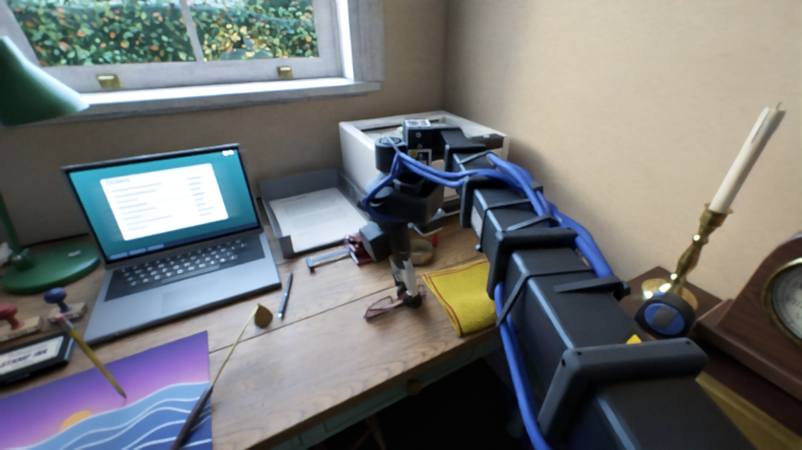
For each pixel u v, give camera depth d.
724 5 0.522
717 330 0.514
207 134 0.929
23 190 0.799
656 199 0.682
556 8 0.764
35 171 0.794
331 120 1.079
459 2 1.033
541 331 0.173
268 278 0.708
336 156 1.146
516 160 0.995
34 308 0.649
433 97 1.220
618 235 0.774
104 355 0.562
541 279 0.186
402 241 0.492
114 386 0.474
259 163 1.033
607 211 0.783
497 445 1.143
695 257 0.562
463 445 1.142
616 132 0.718
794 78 0.478
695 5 0.552
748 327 0.488
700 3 0.546
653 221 0.698
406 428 1.187
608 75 0.702
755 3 0.493
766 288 0.447
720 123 0.563
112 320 0.606
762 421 0.426
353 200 1.026
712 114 0.569
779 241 0.537
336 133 1.107
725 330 0.514
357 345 0.585
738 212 0.572
